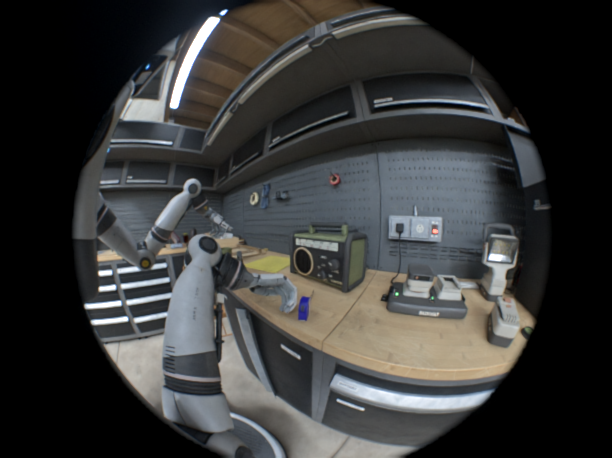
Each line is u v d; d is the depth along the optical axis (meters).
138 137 0.400
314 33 0.178
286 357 0.340
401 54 0.174
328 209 0.814
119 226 0.139
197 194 0.369
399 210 0.586
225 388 0.477
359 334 0.247
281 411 0.400
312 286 0.511
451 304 0.224
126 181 0.514
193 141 0.947
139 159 0.599
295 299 0.288
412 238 0.524
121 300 0.358
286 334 0.319
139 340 0.392
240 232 1.478
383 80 0.349
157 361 0.355
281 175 1.032
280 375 0.393
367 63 0.294
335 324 0.290
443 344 0.145
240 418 0.208
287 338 0.321
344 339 0.236
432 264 0.497
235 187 1.551
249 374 0.684
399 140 0.533
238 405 0.369
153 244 0.263
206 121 1.296
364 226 0.697
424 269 0.315
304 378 0.303
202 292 0.141
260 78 0.396
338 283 0.458
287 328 0.294
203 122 1.276
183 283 0.128
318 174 0.837
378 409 0.152
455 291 0.244
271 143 0.807
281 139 0.707
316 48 0.241
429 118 0.313
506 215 0.221
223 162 1.377
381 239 0.648
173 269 0.930
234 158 1.168
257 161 0.902
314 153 0.822
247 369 0.731
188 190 0.333
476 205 0.342
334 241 0.465
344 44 0.205
